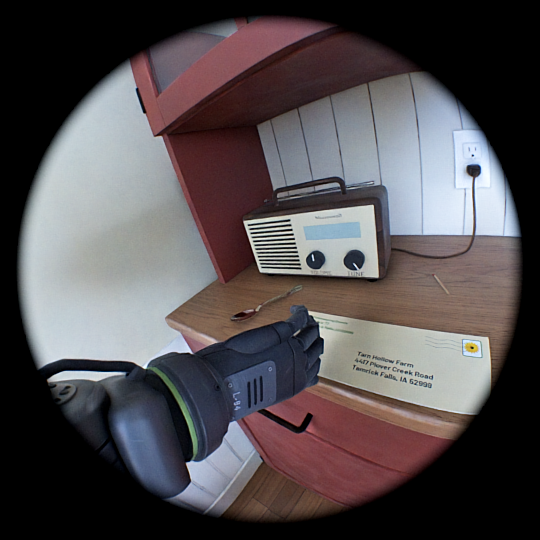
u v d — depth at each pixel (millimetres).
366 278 379
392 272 392
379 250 340
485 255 349
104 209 415
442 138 374
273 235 427
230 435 734
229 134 517
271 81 287
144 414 83
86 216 390
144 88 342
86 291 399
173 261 545
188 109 315
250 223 444
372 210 312
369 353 257
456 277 327
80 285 390
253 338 155
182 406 102
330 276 414
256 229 442
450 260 371
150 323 507
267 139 591
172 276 545
